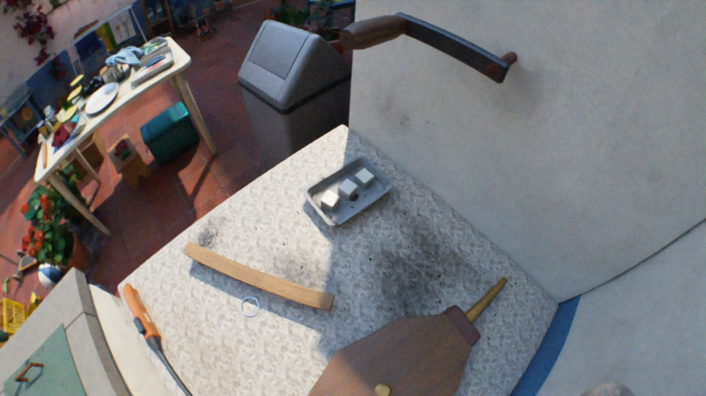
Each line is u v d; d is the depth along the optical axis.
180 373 0.287
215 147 1.546
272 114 0.978
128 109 1.919
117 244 1.170
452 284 0.400
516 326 0.351
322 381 0.285
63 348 0.272
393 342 0.319
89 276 1.013
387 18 0.231
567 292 0.339
